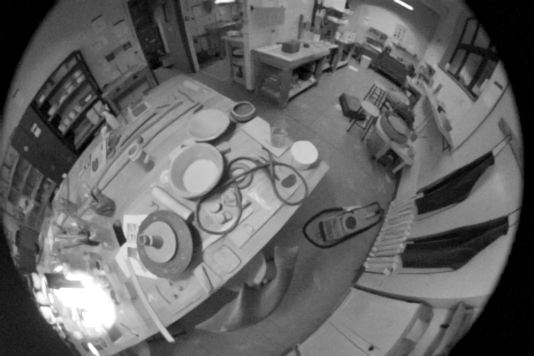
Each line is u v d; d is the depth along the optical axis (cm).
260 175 71.2
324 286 105.8
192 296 44.7
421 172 106.0
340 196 149.5
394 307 40.3
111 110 161.6
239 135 82.7
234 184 64.5
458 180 42.1
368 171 164.4
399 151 134.4
